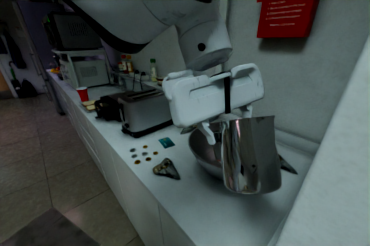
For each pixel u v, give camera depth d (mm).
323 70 598
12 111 3463
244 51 791
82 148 2260
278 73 711
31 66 4283
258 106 827
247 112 329
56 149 2246
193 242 411
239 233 426
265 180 229
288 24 581
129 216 1207
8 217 1392
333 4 528
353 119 114
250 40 754
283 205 496
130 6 208
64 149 2244
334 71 576
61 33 1417
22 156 2120
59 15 1371
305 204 159
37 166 1949
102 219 1367
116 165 949
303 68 640
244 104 311
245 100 311
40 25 2633
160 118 885
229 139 254
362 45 510
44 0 4043
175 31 1092
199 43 252
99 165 1600
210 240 412
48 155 2132
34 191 1628
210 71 982
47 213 459
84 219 1369
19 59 3981
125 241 1217
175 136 850
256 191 229
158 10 208
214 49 259
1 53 3735
